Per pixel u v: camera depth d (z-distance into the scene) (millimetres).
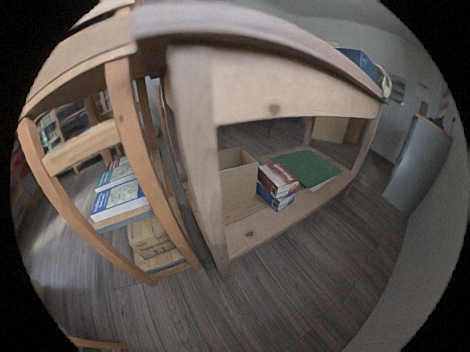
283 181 596
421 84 627
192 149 198
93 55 86
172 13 60
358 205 974
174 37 91
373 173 1360
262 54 166
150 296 505
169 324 414
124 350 226
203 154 211
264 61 175
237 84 182
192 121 174
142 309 441
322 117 1818
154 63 190
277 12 1607
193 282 598
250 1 1302
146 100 498
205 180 241
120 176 407
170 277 604
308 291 550
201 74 142
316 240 775
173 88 139
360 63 254
